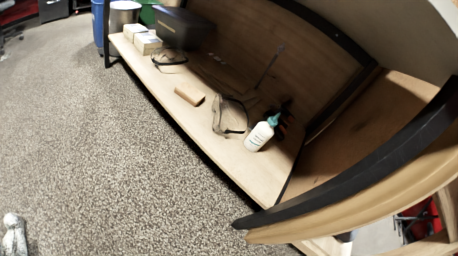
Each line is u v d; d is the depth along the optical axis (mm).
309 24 579
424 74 135
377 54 339
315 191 265
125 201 437
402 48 157
